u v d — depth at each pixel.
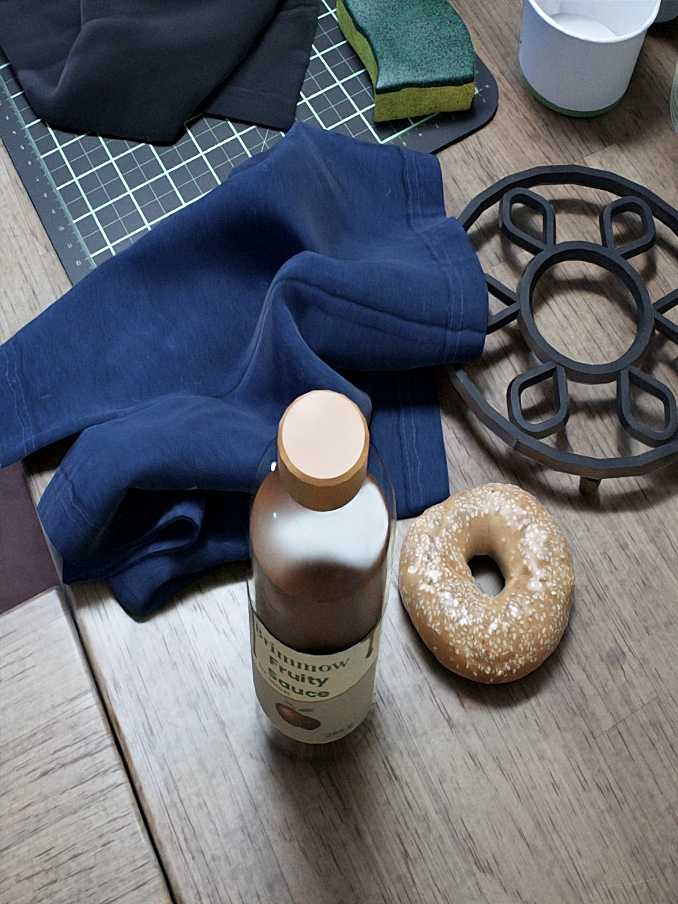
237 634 0.575
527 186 0.683
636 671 0.567
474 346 0.616
